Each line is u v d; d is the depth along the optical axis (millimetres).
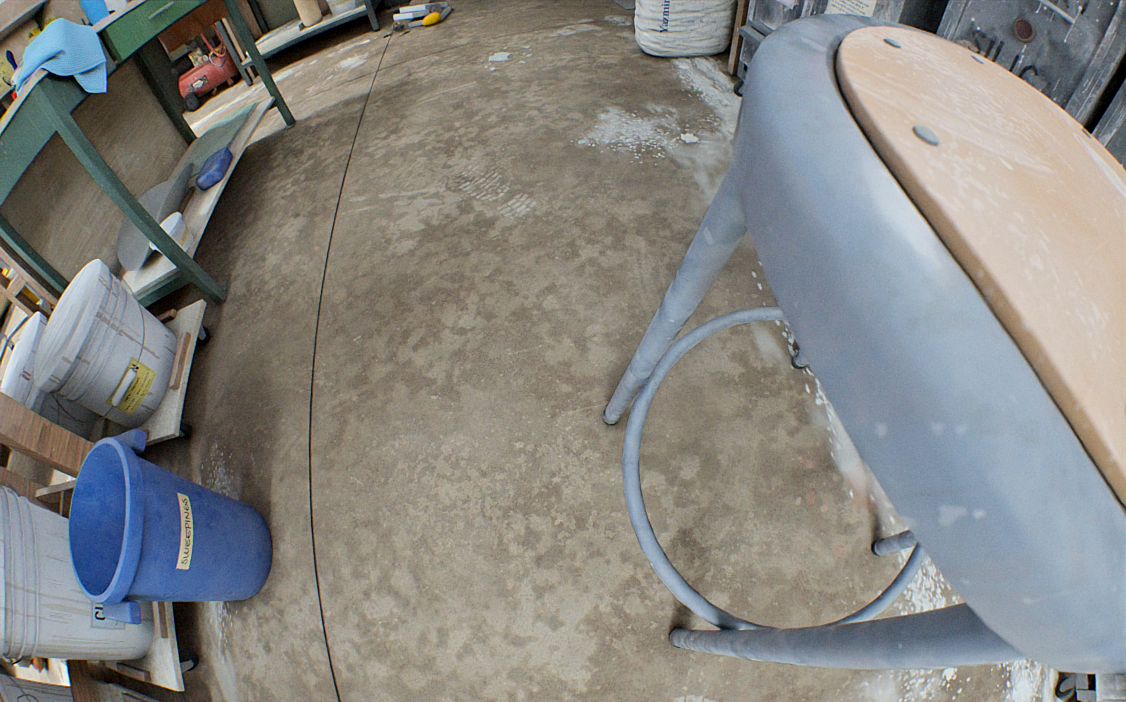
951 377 59
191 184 909
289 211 997
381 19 1949
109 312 458
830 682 449
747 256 833
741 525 584
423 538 587
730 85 1209
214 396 714
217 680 420
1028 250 68
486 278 826
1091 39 177
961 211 73
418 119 1171
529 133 1077
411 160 1053
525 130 1086
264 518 591
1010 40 304
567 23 1552
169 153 998
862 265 74
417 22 1729
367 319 791
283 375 734
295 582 539
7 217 286
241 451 653
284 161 1149
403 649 499
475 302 798
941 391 60
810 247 86
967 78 121
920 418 64
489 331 765
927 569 514
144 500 316
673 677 480
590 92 1186
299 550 567
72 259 564
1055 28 223
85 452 348
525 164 1004
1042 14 229
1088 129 297
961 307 64
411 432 673
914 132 88
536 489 625
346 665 477
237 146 975
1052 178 86
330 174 1065
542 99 1175
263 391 717
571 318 772
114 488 356
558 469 639
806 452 633
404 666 486
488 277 827
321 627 505
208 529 423
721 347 733
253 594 509
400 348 755
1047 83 284
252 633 482
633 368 445
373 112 1237
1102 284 63
